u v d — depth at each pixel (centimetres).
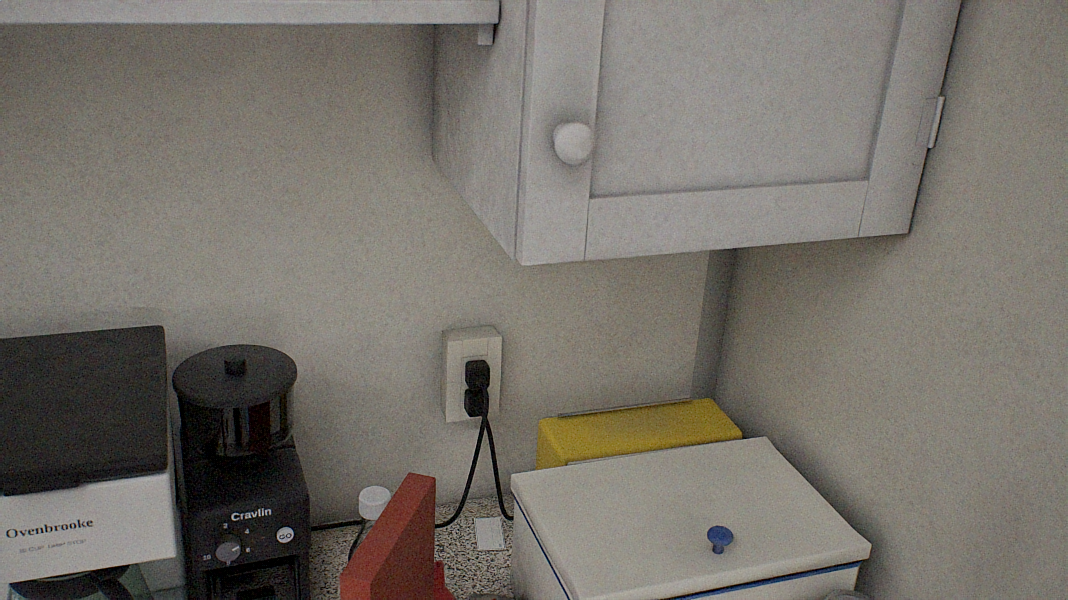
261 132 114.0
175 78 108.8
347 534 135.7
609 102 91.2
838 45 96.3
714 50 92.4
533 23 85.6
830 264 121.3
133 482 91.9
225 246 118.0
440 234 126.0
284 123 114.4
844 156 101.8
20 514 89.9
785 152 99.3
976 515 102.7
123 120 108.9
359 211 121.4
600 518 115.7
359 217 121.7
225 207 116.1
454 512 141.0
